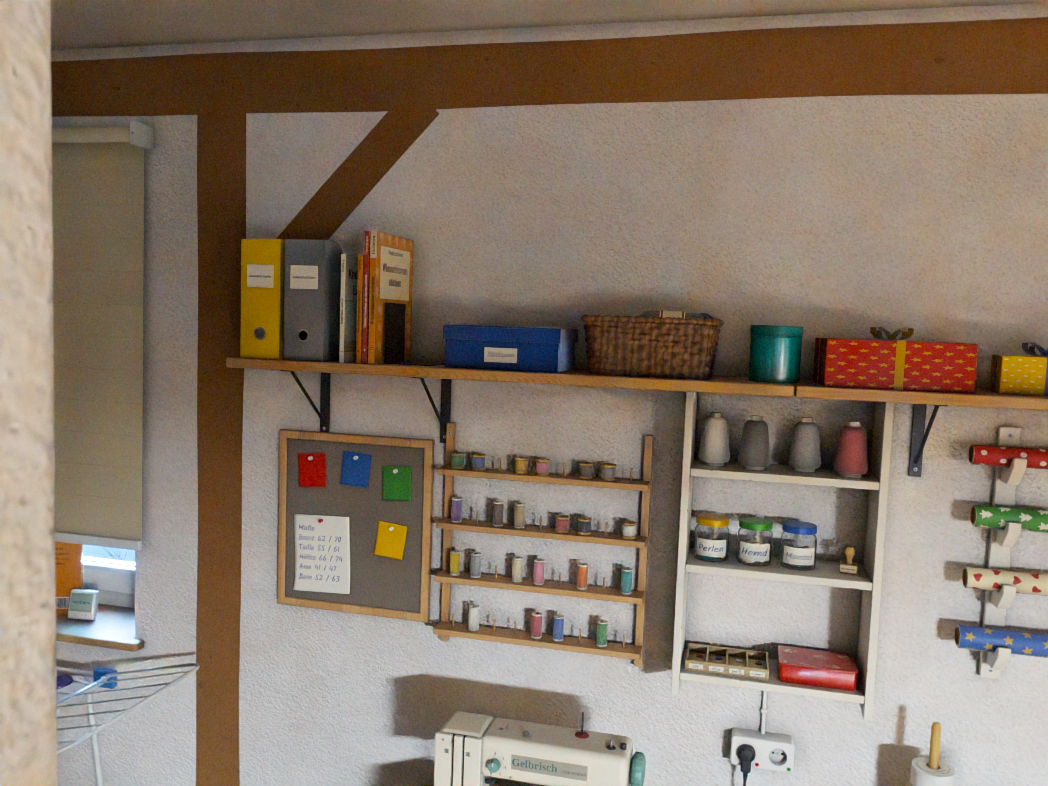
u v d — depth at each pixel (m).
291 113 2.113
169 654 2.308
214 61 2.151
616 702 2.020
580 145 1.949
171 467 2.265
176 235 2.213
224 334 2.198
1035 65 1.719
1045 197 1.732
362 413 2.124
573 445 2.001
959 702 1.838
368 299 1.857
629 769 1.686
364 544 2.135
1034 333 1.754
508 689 2.082
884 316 1.820
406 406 2.094
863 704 1.754
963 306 1.782
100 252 2.254
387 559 2.122
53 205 2.280
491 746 1.711
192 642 2.288
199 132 2.175
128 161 2.218
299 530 2.174
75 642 2.336
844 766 1.905
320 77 2.086
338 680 2.191
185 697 2.305
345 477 2.130
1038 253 1.742
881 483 1.703
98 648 2.361
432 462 2.077
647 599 1.985
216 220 2.181
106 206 2.241
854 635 1.880
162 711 2.326
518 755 1.698
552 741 1.709
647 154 1.914
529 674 2.067
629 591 1.938
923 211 1.788
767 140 1.852
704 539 1.836
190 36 2.109
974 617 1.819
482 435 2.053
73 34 2.125
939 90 1.763
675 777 1.998
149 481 2.285
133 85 2.211
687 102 1.886
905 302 1.808
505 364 1.806
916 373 1.610
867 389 1.614
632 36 1.904
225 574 2.247
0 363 0.273
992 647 1.741
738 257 1.883
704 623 1.957
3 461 0.276
